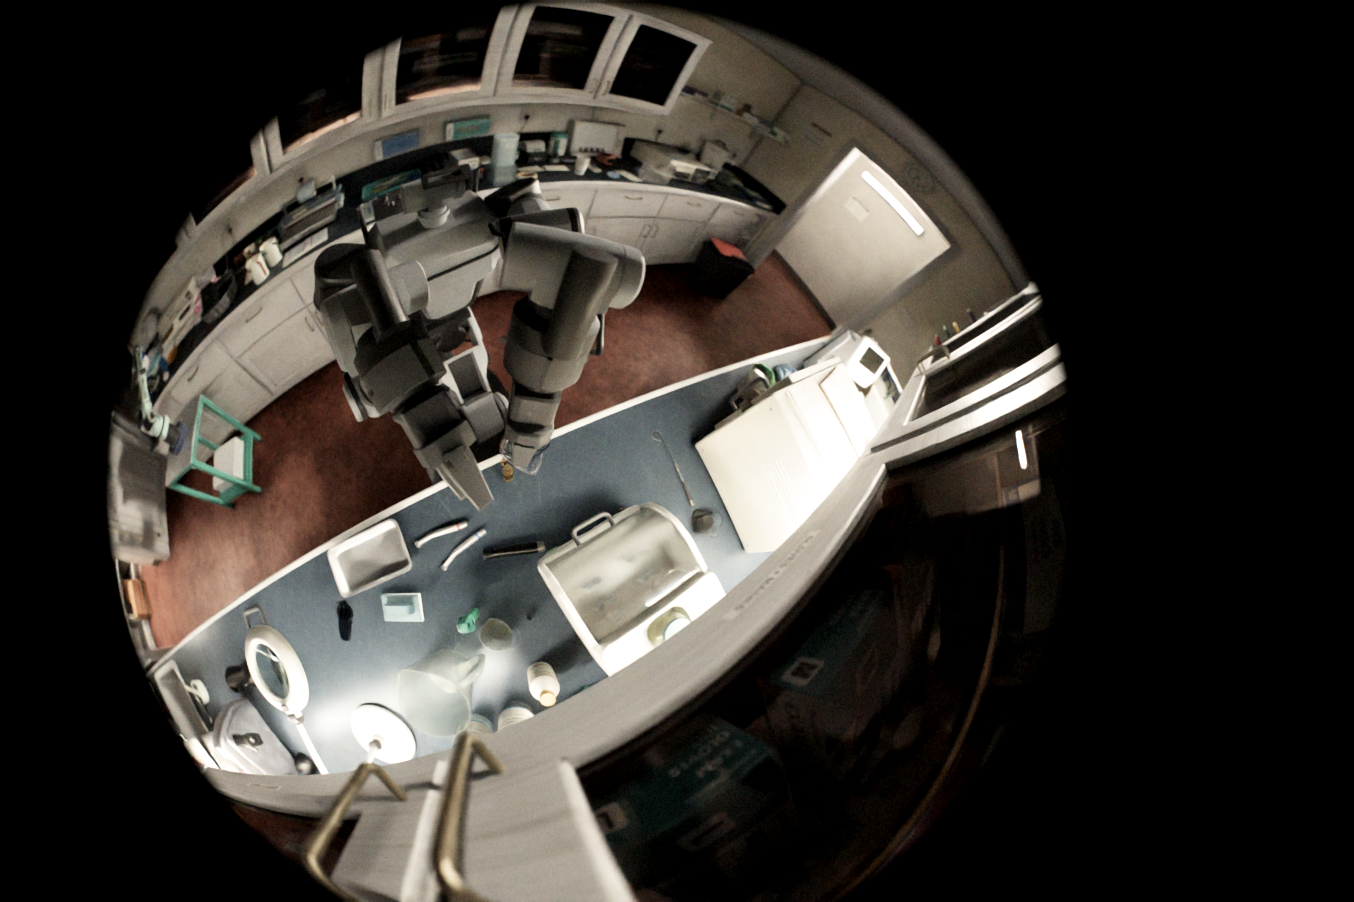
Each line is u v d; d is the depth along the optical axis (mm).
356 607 546
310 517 1231
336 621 521
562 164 1123
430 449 268
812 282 2714
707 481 824
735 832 87
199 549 835
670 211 1518
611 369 1841
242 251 482
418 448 290
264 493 1149
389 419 1462
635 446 794
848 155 700
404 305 251
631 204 1375
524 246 194
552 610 660
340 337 221
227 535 982
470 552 646
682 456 821
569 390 1743
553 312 226
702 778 111
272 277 604
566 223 359
